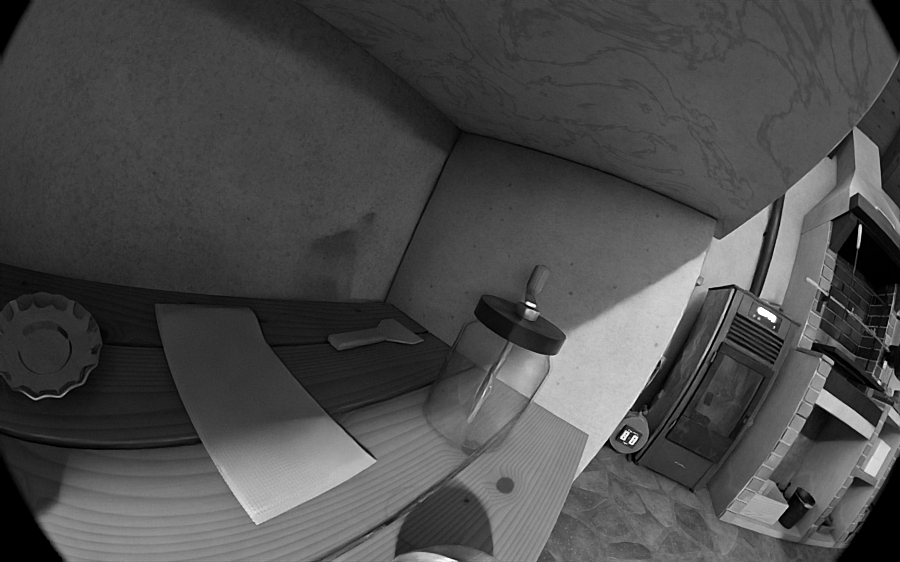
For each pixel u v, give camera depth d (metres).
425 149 0.618
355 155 0.497
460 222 0.635
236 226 0.380
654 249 0.436
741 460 0.765
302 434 0.226
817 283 0.732
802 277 0.905
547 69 0.284
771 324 0.796
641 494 0.820
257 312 0.385
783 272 1.091
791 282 1.024
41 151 0.091
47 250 0.132
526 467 0.311
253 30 0.269
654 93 0.223
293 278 0.498
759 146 0.175
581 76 0.266
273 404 0.240
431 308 0.644
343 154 0.478
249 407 0.219
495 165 0.610
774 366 0.751
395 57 0.401
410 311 0.672
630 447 1.053
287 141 0.391
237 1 0.227
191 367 0.215
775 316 0.789
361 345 0.446
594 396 0.453
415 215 0.683
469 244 0.618
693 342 1.183
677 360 1.307
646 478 0.942
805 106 0.093
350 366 0.383
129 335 0.188
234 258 0.394
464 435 0.339
